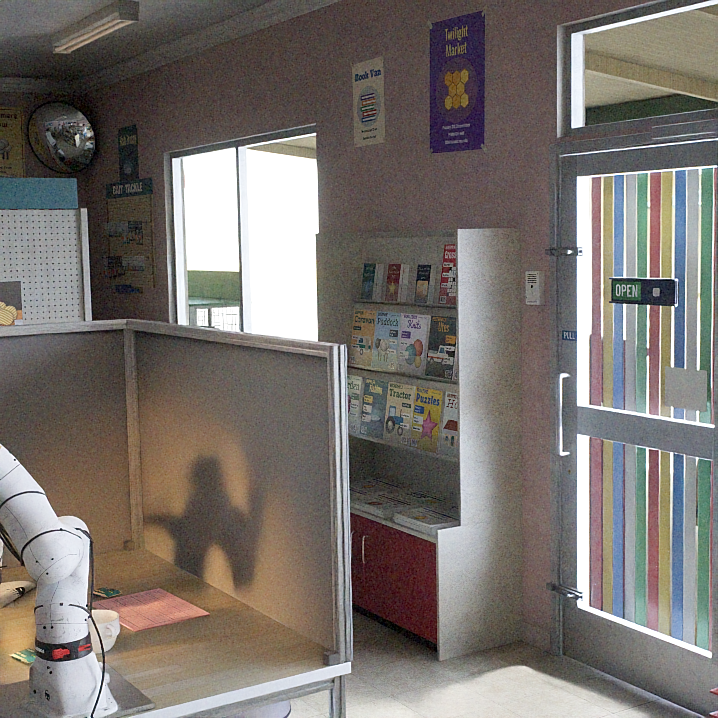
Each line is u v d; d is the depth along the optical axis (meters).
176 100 7.976
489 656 4.929
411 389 5.327
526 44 4.825
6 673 2.741
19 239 4.862
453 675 4.724
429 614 4.933
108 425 3.770
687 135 4.095
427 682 4.655
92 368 3.727
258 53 6.887
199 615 3.128
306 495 2.897
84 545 2.536
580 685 4.593
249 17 6.814
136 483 3.813
